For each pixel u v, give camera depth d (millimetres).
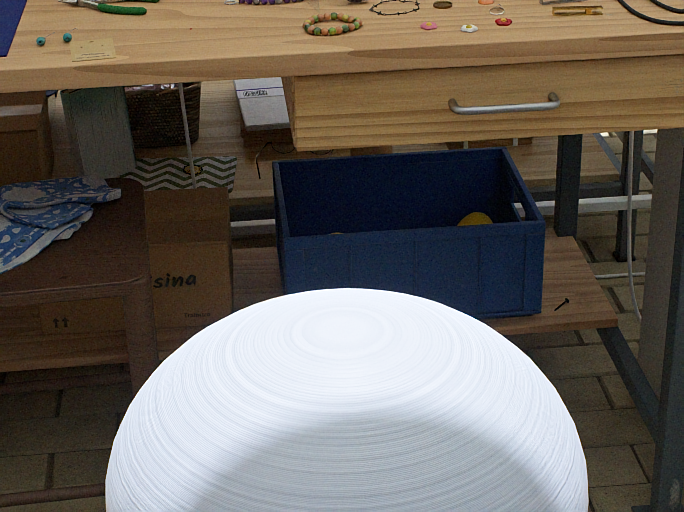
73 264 1806
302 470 386
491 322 2249
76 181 1988
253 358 417
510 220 2396
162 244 2185
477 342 432
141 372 1828
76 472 2191
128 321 1798
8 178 2603
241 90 2990
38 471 2195
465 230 2168
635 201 2591
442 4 1773
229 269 2215
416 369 409
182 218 2261
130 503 411
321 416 395
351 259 2172
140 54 1635
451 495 387
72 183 1983
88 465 2206
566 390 2365
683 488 2122
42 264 1807
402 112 1687
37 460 2220
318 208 2447
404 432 392
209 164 2772
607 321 2252
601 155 2781
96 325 2241
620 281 2693
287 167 2406
